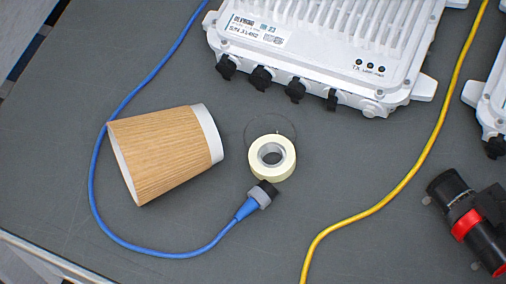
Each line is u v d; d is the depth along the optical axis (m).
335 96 0.937
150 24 1.056
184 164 0.886
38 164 0.976
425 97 0.943
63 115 1.005
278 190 0.928
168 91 1.005
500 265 0.814
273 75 0.961
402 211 0.901
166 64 1.024
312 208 0.914
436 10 0.961
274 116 0.974
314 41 0.938
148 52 1.036
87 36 1.058
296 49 0.935
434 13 0.959
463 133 0.938
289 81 0.957
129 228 0.925
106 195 0.947
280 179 0.929
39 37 1.865
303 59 0.930
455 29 1.006
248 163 0.948
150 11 1.066
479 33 1.000
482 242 0.827
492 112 0.883
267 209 0.919
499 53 0.926
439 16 0.959
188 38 1.040
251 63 0.964
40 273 1.210
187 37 1.040
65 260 0.922
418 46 0.936
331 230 0.895
